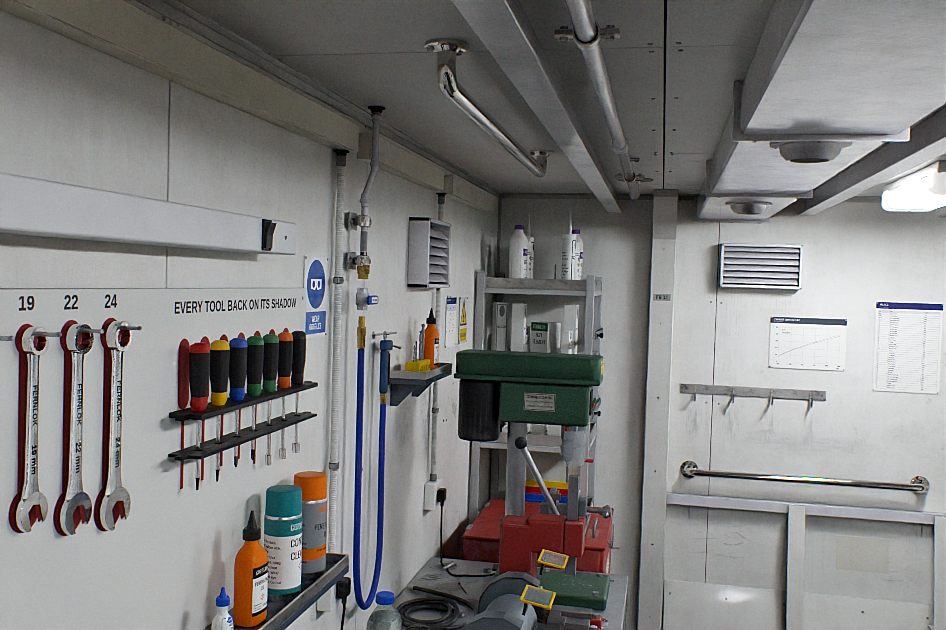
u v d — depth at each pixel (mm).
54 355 1089
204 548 1472
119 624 1244
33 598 1068
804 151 1758
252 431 1565
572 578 2753
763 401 3859
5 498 1016
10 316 1013
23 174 1053
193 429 1422
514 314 3732
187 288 1390
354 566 2155
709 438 3908
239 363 1491
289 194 1797
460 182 3101
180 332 1373
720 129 2272
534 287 3576
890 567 3777
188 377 1401
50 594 1098
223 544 1536
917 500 3748
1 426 1006
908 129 1669
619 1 1271
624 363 3972
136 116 1272
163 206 1205
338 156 2014
